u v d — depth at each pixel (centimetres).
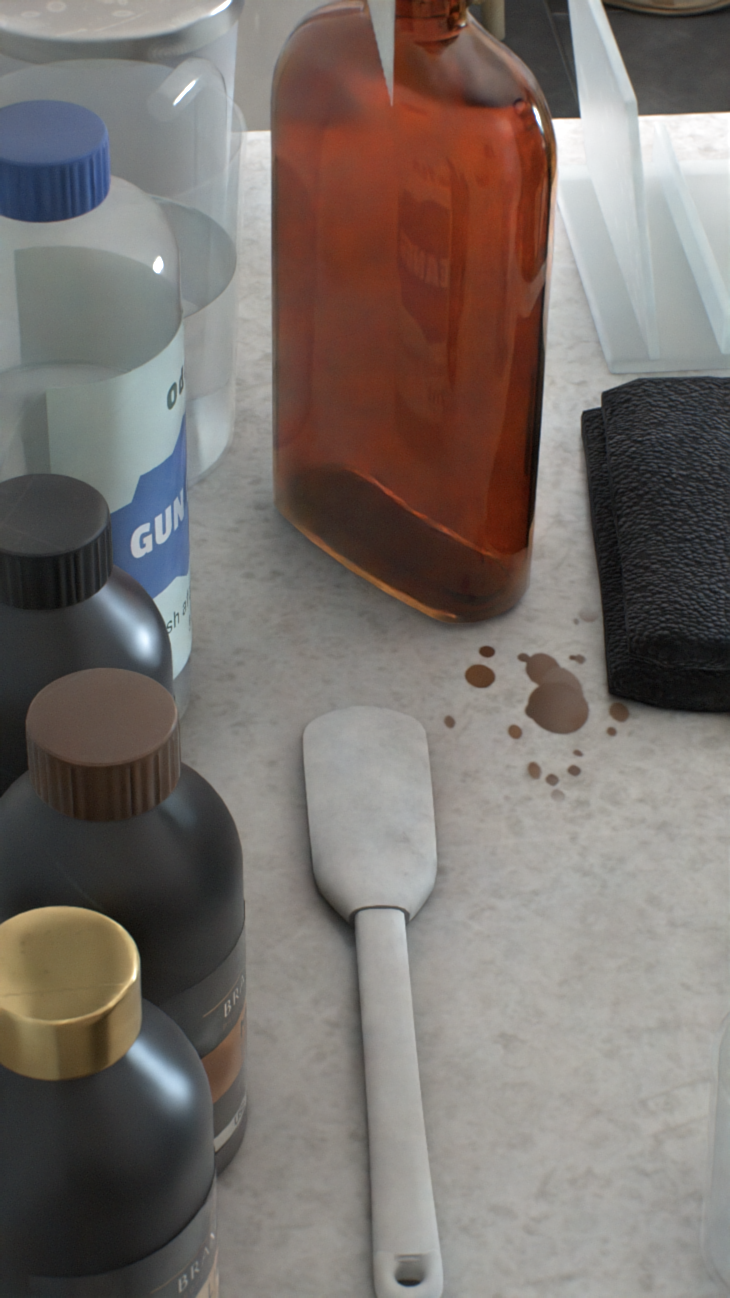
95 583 70.9
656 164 108.2
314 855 80.1
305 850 81.3
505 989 77.3
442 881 80.4
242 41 234.8
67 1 98.4
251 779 83.5
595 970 77.9
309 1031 76.0
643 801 83.0
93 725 64.8
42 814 65.7
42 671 70.7
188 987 67.1
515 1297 69.6
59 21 97.3
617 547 90.5
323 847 80.1
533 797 83.1
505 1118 73.9
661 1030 76.2
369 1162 72.7
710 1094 74.6
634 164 94.2
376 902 78.3
